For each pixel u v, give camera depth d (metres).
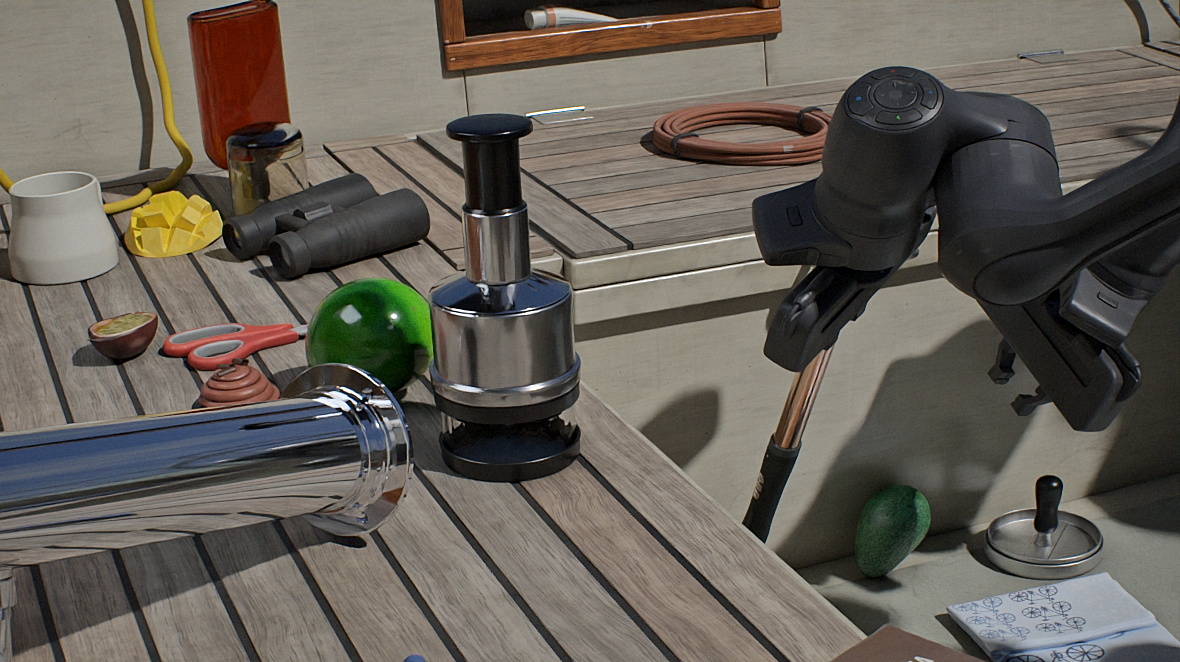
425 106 2.045
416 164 1.894
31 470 0.863
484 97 2.068
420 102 2.042
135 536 0.925
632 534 1.094
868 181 1.316
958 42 2.272
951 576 1.810
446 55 2.029
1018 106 1.330
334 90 2.002
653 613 1.003
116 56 1.904
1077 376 1.605
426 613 1.016
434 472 1.188
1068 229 1.245
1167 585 1.763
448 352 1.146
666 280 1.639
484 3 2.255
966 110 1.298
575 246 1.617
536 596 1.027
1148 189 1.219
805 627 0.980
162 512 0.929
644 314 1.665
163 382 1.353
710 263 1.649
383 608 1.020
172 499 0.932
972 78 2.174
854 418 1.799
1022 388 1.867
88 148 1.921
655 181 1.798
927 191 1.347
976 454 1.878
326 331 1.254
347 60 1.998
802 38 2.191
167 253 1.637
